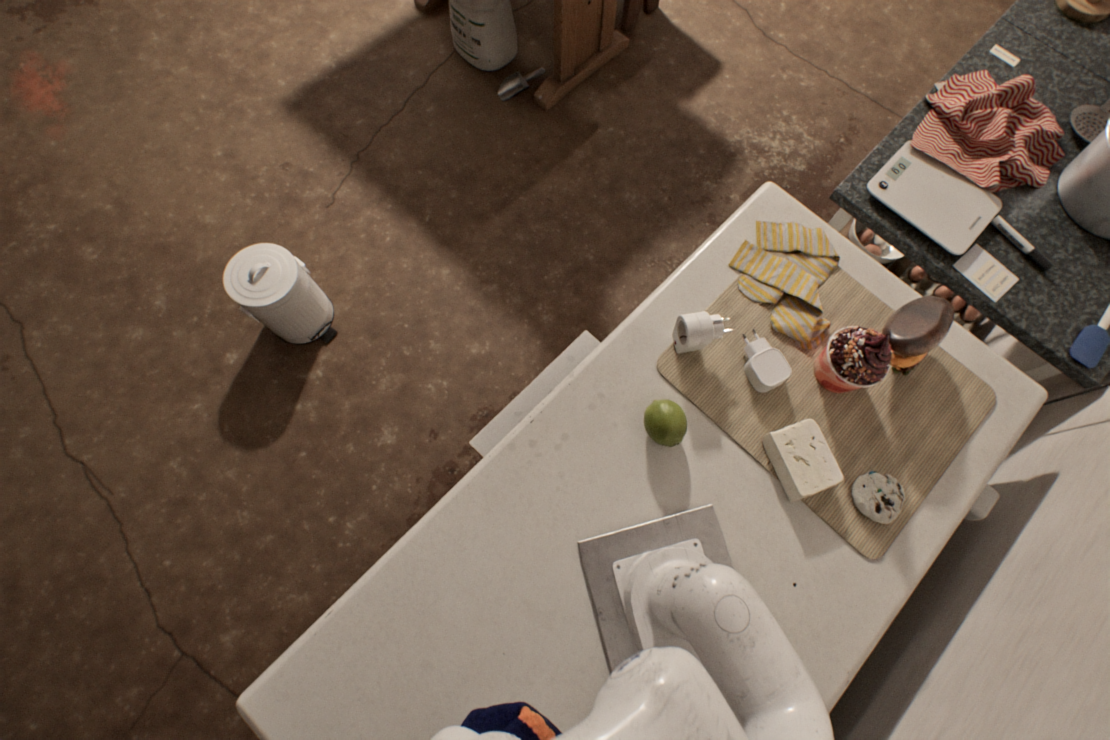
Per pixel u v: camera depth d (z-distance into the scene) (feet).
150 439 5.539
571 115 7.034
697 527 2.553
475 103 7.016
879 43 7.677
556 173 6.752
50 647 4.950
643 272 6.396
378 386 5.826
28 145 6.488
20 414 5.552
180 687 4.898
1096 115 3.771
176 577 5.165
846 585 2.536
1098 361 3.185
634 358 2.824
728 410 2.754
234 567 5.216
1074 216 3.472
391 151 6.732
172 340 5.864
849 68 7.513
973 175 3.538
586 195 6.677
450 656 2.364
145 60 6.947
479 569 2.478
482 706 2.312
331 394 5.774
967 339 2.954
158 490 5.394
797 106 7.267
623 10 7.256
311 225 6.368
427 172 6.665
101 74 6.846
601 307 6.233
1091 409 3.172
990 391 2.857
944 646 2.679
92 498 5.343
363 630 2.378
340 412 5.721
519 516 2.558
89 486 5.375
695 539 2.521
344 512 5.420
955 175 3.496
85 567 5.156
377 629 2.382
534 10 7.547
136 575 5.155
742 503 2.627
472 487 2.587
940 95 3.750
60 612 5.036
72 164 6.445
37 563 5.149
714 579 1.628
